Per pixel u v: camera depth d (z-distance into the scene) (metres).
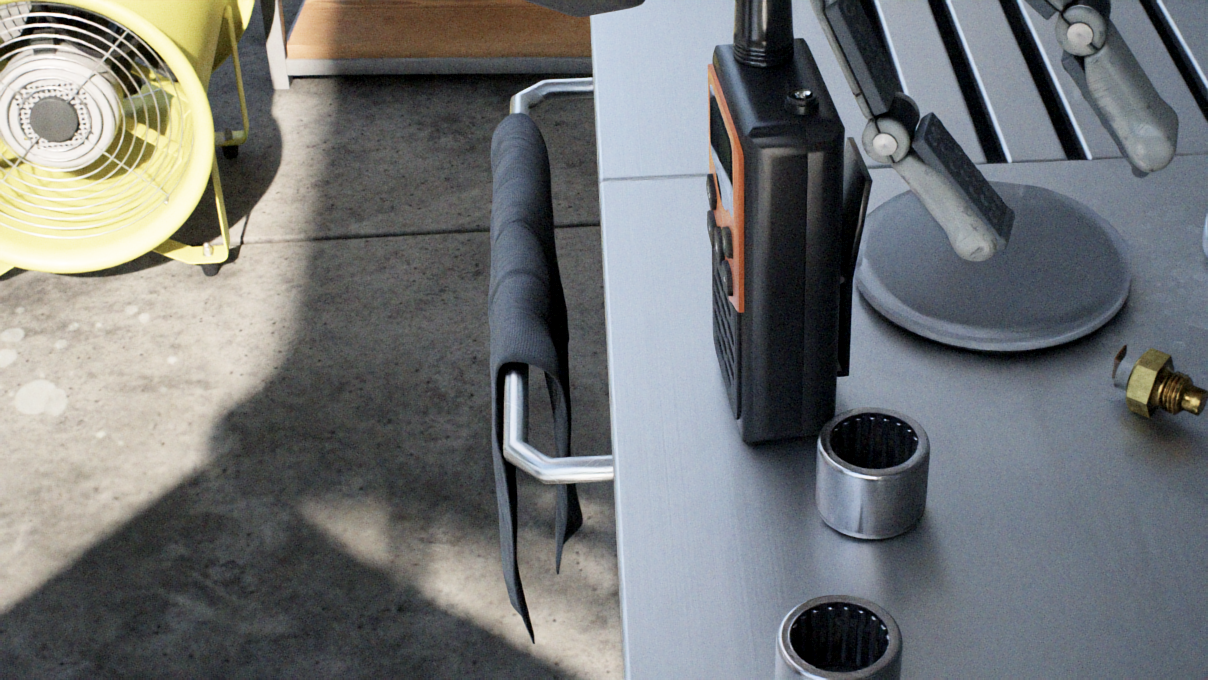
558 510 0.819
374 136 2.491
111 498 1.937
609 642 1.751
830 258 0.586
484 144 2.463
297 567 1.847
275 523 1.899
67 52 2.071
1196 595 0.563
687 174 0.762
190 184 2.107
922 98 0.804
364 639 1.766
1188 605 0.560
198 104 2.046
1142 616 0.558
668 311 0.690
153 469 1.971
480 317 2.162
